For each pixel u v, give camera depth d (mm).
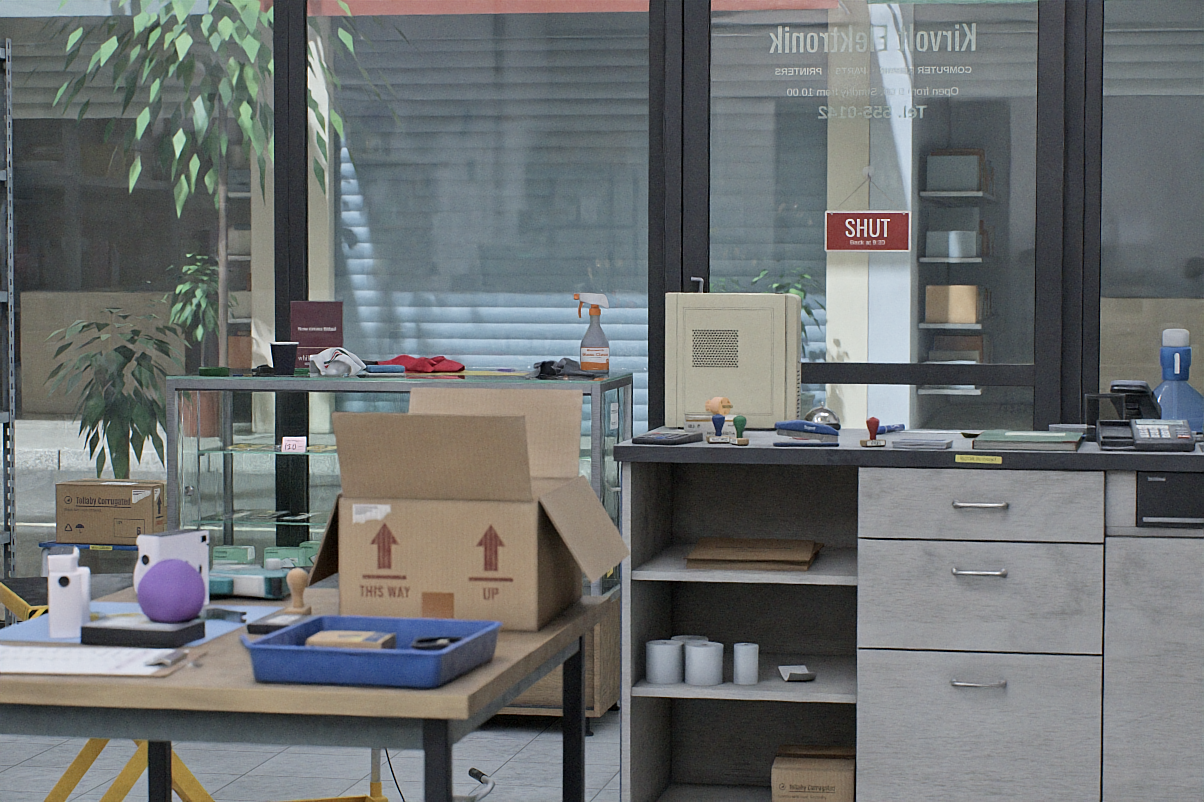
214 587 4338
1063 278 7587
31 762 6891
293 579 4113
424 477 3991
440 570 4013
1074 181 7567
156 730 3552
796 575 5532
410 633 3769
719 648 5635
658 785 5964
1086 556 5393
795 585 6069
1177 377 7264
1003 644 5432
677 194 7683
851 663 5932
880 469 5459
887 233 7589
